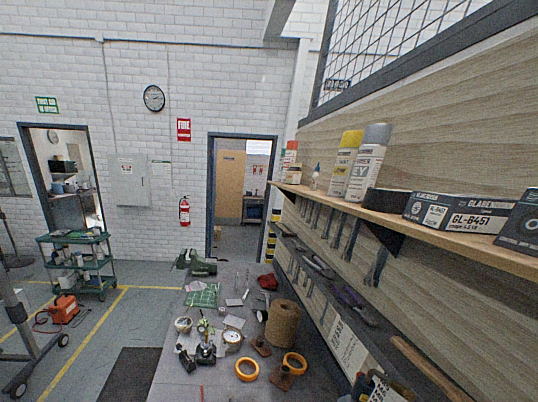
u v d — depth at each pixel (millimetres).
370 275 659
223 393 807
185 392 803
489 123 399
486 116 404
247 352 990
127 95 2907
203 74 2804
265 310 1178
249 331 1118
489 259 257
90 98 2925
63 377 1779
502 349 367
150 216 3613
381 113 673
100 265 2558
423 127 530
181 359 930
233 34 2637
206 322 1090
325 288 725
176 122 3036
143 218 3629
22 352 1986
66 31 2639
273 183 1310
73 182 5692
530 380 333
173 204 3524
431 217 361
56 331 2246
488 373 384
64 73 2813
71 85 2868
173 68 2782
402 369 456
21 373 1663
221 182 5998
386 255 627
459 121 450
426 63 553
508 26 395
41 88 2884
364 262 719
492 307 383
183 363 905
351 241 793
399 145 599
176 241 3800
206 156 3216
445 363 456
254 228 6408
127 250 3883
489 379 383
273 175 3321
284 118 3003
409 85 576
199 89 2872
